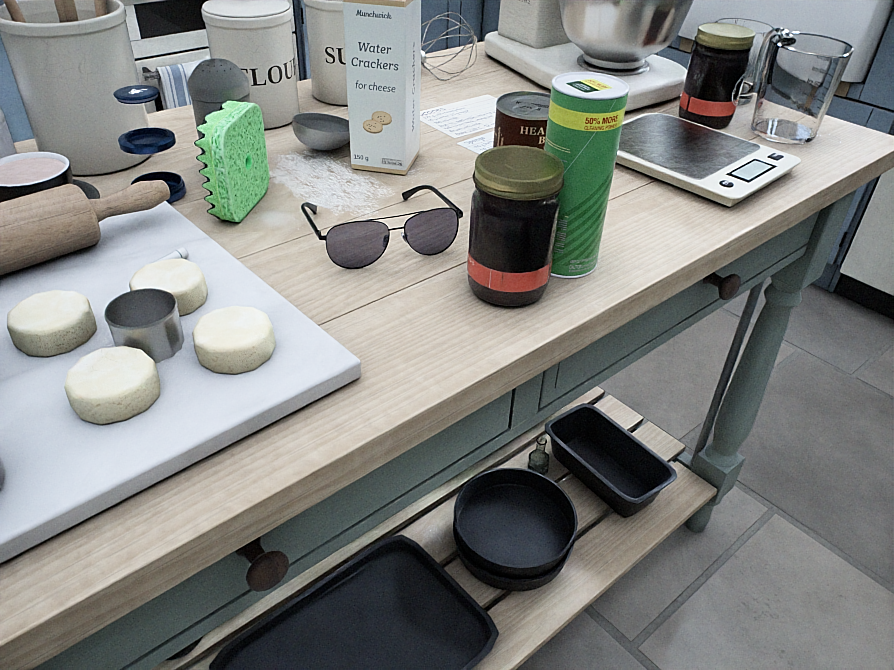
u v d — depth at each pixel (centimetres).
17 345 55.1
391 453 54.7
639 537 131.1
